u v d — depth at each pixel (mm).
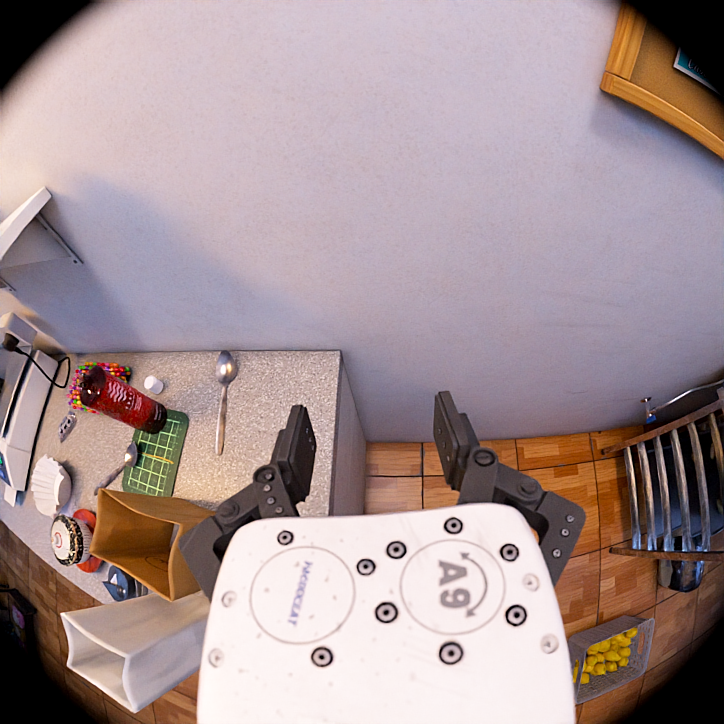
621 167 157
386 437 1143
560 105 131
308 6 91
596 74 98
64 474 379
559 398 696
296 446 121
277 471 110
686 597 589
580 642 630
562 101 128
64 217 211
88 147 150
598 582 811
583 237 240
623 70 79
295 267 322
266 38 110
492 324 406
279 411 451
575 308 350
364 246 291
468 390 650
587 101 120
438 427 139
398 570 63
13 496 340
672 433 694
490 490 90
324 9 94
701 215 156
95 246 263
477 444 117
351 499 662
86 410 464
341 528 79
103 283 329
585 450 1119
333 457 419
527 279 313
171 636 182
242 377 484
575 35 78
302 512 378
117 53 87
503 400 710
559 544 71
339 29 108
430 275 325
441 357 508
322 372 477
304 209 250
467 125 166
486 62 118
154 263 304
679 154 118
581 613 757
